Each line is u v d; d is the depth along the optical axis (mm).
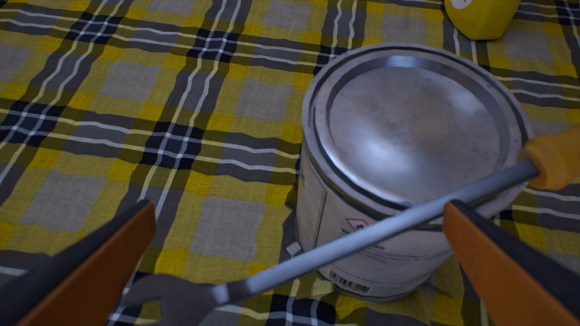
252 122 356
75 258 84
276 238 294
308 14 443
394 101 205
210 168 327
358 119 198
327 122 193
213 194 314
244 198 313
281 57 404
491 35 413
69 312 77
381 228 121
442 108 203
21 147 333
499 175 124
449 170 183
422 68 220
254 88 379
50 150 332
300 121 358
